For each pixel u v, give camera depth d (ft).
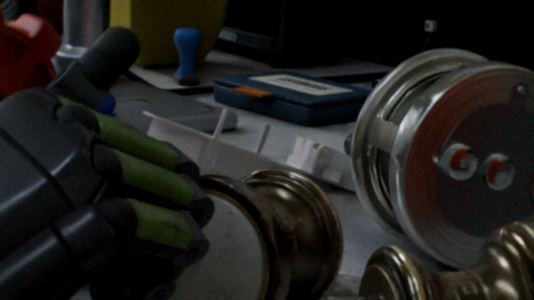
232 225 1.862
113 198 1.569
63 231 1.546
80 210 1.556
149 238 1.594
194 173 1.766
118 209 1.558
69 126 1.614
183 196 1.683
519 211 2.283
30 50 2.468
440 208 2.223
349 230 2.473
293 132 3.193
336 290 2.162
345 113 3.306
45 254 1.539
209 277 1.887
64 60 3.425
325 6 3.968
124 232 1.562
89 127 1.637
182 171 1.752
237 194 1.852
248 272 1.857
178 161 1.748
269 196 1.999
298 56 4.165
